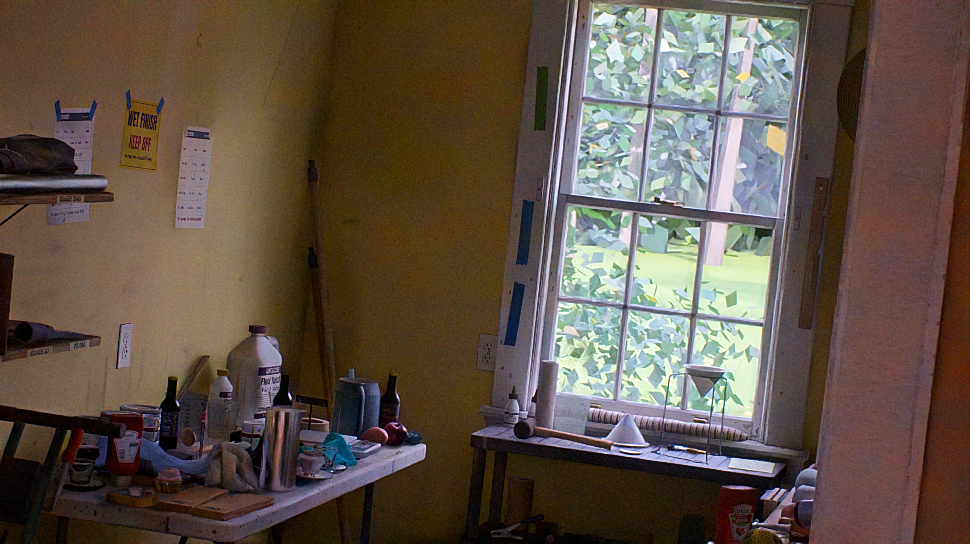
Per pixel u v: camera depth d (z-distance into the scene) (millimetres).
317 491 5324
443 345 6911
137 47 5525
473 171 6862
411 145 6911
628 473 6773
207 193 6095
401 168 6923
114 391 5641
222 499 4972
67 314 5316
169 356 5970
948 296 2457
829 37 6538
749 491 4608
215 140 6105
